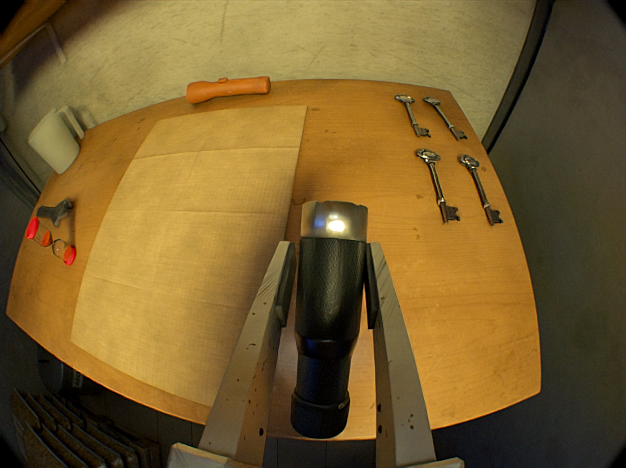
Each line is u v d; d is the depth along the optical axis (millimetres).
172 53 351
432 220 276
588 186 221
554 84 243
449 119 367
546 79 259
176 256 261
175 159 335
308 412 82
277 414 190
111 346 209
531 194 386
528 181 392
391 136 342
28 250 280
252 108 380
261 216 280
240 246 264
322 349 83
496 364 195
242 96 410
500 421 367
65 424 449
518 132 399
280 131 346
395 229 273
